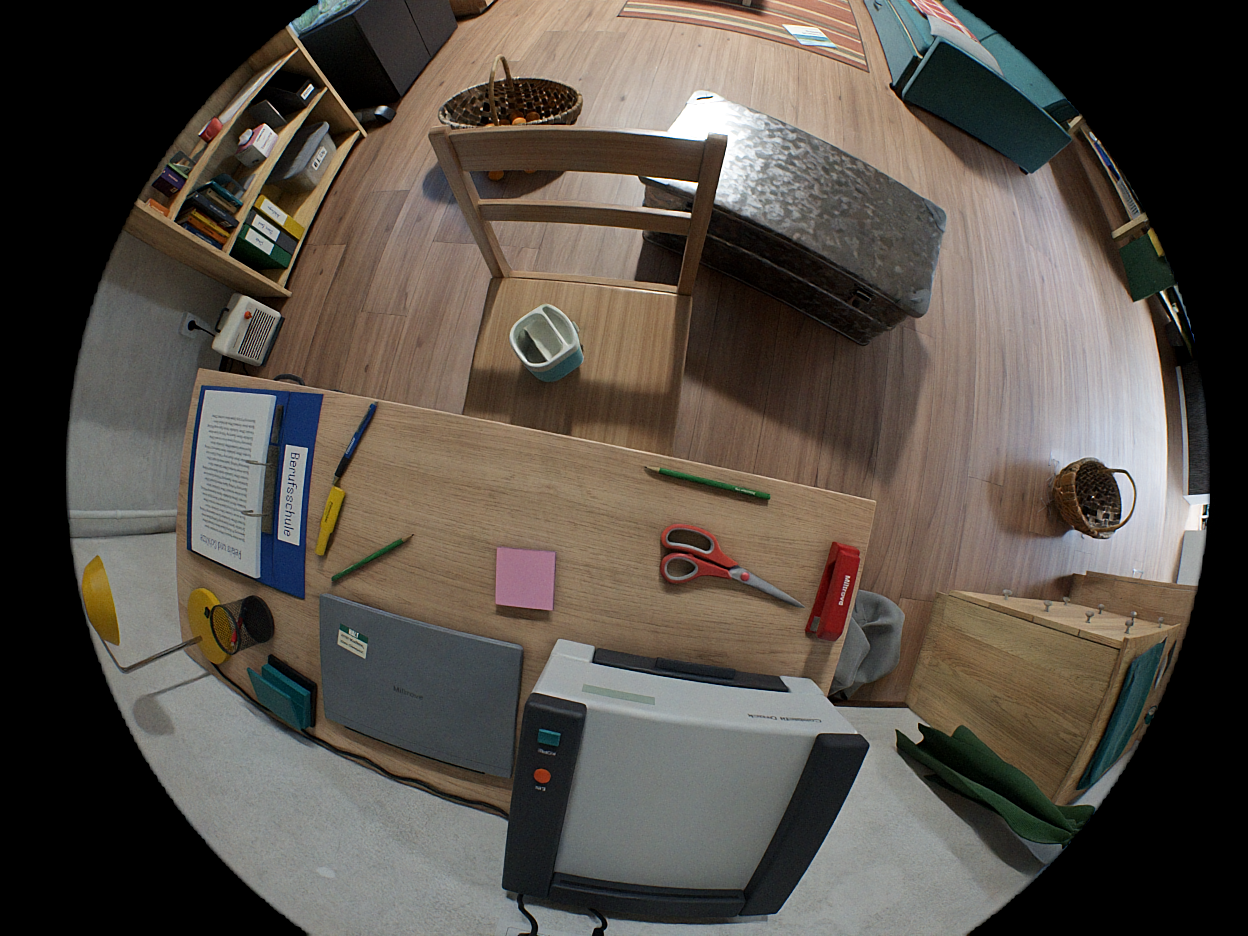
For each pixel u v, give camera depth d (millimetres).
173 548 1016
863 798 741
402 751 579
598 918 392
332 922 204
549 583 580
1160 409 1359
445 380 1343
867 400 1345
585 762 415
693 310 1352
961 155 1390
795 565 592
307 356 1346
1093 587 1173
